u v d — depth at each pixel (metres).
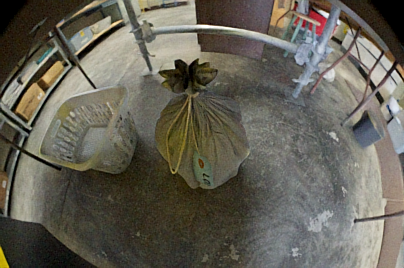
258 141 0.646
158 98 0.789
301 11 0.400
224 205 0.554
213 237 0.511
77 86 1.028
